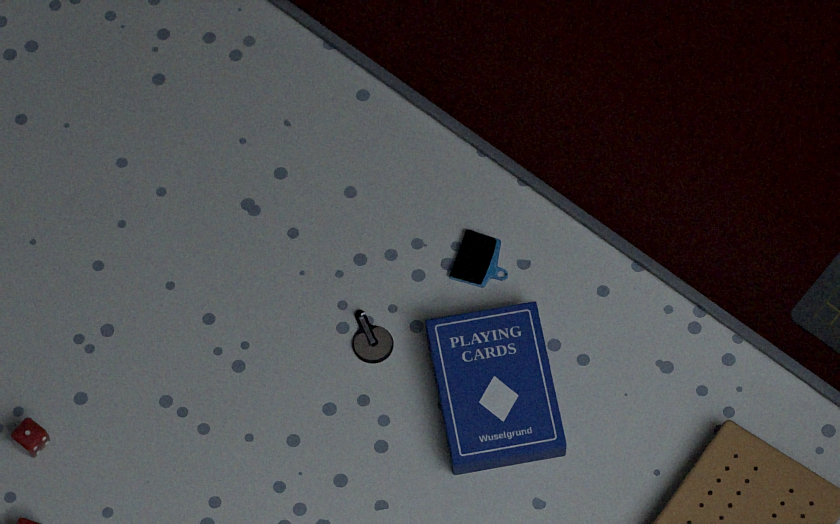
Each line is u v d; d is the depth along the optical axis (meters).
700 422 1.224
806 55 1.627
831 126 1.608
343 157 1.275
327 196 1.266
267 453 1.216
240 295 1.246
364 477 1.212
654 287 1.250
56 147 1.275
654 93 1.616
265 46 1.298
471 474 1.213
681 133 1.605
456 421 1.202
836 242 1.578
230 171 1.271
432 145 1.278
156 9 1.305
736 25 1.635
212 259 1.253
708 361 1.236
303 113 1.284
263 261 1.253
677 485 1.212
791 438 1.221
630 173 1.595
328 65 1.294
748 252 1.575
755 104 1.614
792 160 1.599
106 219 1.261
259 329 1.239
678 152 1.600
